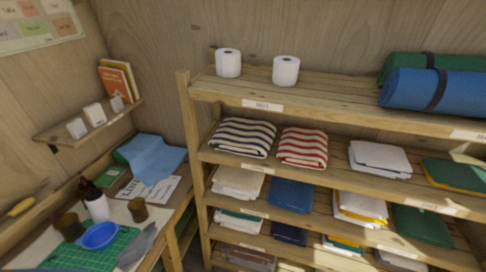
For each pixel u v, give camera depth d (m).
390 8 1.023
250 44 1.226
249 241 1.602
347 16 1.067
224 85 1.033
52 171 1.275
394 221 1.376
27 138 1.146
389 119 0.873
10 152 1.088
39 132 1.184
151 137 1.697
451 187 1.109
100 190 1.202
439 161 1.210
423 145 1.332
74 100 1.308
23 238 1.207
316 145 1.207
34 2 1.096
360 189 1.093
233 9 1.154
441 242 1.271
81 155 1.405
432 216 1.383
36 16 1.106
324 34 1.124
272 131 1.325
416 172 1.179
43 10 1.127
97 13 1.336
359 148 1.208
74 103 1.311
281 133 1.380
